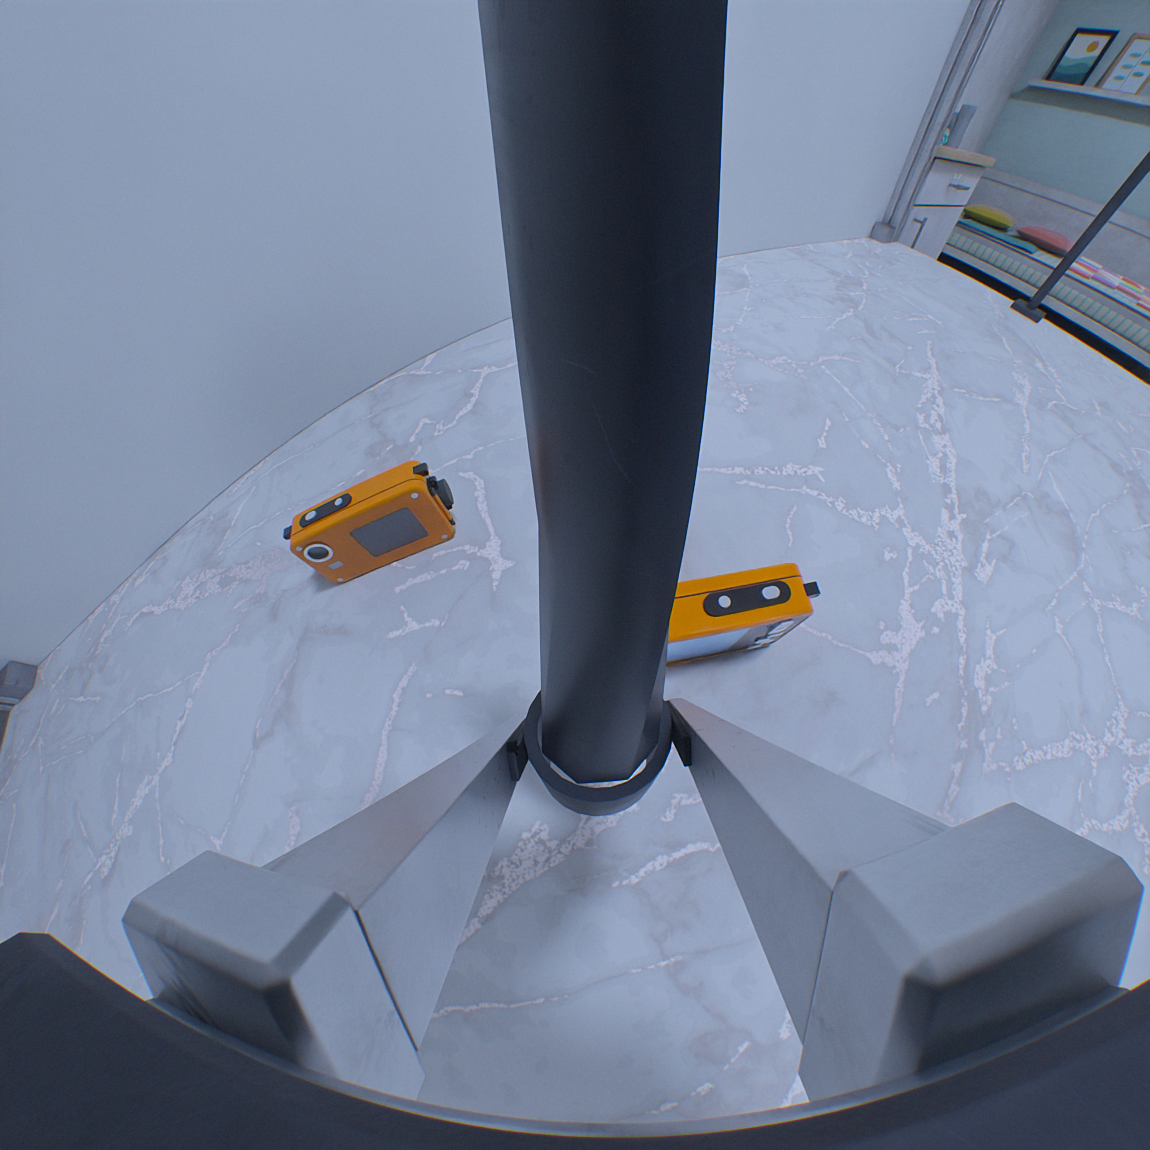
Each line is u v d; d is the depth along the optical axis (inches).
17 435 5.80
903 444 9.58
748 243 16.80
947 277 16.34
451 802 2.11
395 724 7.77
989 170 48.44
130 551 11.15
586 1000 4.65
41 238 3.79
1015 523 7.69
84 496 8.46
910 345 12.19
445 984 4.94
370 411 13.17
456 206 9.88
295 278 8.95
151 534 11.49
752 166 12.48
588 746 2.68
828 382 11.17
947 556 7.69
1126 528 6.70
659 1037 4.11
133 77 2.99
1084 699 5.10
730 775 2.12
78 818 6.67
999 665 6.13
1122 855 3.35
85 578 10.15
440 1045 4.26
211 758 7.59
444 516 9.01
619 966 4.95
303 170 6.55
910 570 7.73
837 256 17.38
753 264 16.45
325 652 8.77
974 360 11.55
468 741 7.47
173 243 5.90
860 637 7.27
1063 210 40.59
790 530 8.74
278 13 3.48
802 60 8.28
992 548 7.51
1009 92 34.53
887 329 12.84
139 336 6.91
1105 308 34.79
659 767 3.53
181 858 6.20
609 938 5.27
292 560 10.33
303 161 6.36
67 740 8.15
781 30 7.14
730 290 14.80
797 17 6.77
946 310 13.89
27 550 7.72
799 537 8.62
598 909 5.59
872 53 8.30
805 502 9.04
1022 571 7.00
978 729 5.64
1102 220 7.95
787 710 6.89
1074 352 11.70
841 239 19.13
